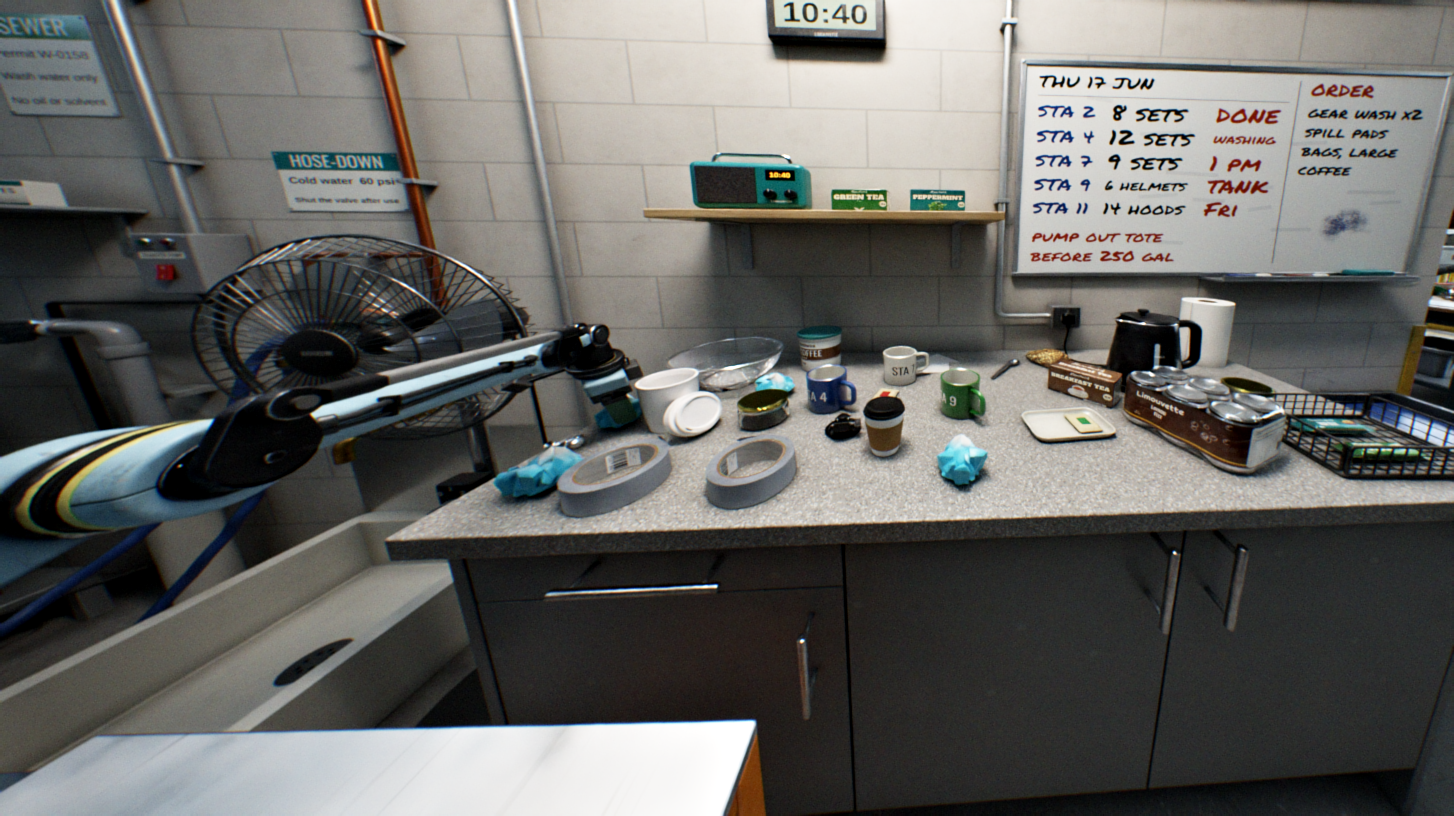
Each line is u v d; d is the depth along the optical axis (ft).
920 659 1.607
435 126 2.824
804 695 1.430
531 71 2.791
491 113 2.828
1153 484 1.534
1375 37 3.070
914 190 2.630
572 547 1.277
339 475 3.277
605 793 0.719
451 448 3.277
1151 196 3.169
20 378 2.992
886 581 1.525
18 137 2.695
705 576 1.379
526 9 2.718
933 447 1.799
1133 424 2.032
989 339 3.369
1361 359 3.608
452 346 1.776
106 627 2.873
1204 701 1.739
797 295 3.204
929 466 1.648
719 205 2.561
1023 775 1.764
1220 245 3.281
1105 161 3.096
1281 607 1.661
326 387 0.714
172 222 2.847
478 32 2.728
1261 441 1.568
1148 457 1.724
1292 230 3.291
